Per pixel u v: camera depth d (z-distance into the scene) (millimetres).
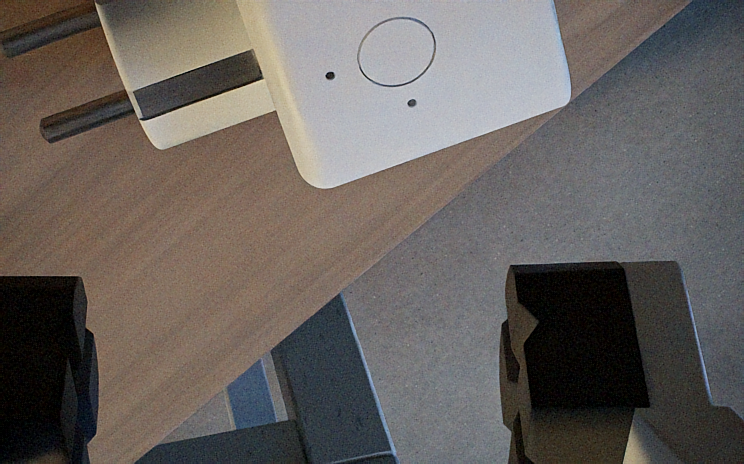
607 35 342
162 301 358
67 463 132
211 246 352
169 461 633
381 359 1584
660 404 129
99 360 364
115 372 367
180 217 346
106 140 330
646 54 1436
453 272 1538
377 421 642
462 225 1506
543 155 1478
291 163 343
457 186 357
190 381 373
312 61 262
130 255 349
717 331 1662
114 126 329
